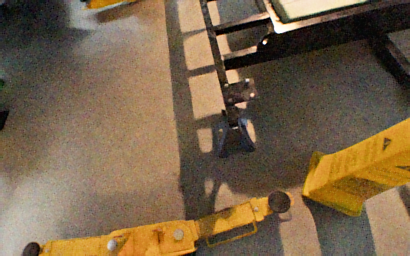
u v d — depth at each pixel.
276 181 1.268
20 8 2.982
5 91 2.166
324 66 1.568
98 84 1.940
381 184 0.780
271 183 1.268
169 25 2.133
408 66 0.944
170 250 1.064
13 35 2.663
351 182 0.876
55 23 2.586
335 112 1.392
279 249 1.110
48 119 1.862
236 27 1.250
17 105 2.028
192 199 1.314
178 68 1.838
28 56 2.374
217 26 1.259
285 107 1.477
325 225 1.120
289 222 1.158
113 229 1.320
